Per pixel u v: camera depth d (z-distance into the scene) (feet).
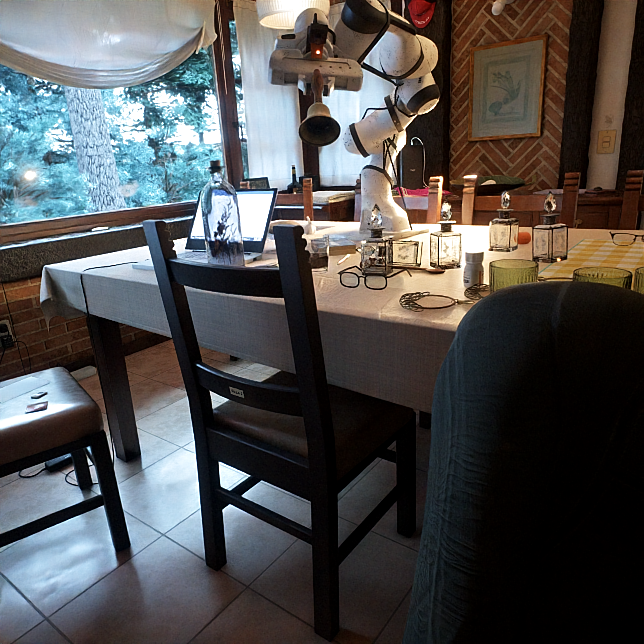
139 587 4.451
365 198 6.174
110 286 4.940
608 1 9.011
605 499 1.106
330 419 3.398
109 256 6.060
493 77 10.391
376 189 6.075
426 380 3.070
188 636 3.958
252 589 4.357
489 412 1.124
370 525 4.205
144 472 6.131
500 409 1.108
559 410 1.085
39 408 4.458
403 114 5.461
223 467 6.132
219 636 3.942
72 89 33.086
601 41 9.230
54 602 4.350
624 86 9.212
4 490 5.949
